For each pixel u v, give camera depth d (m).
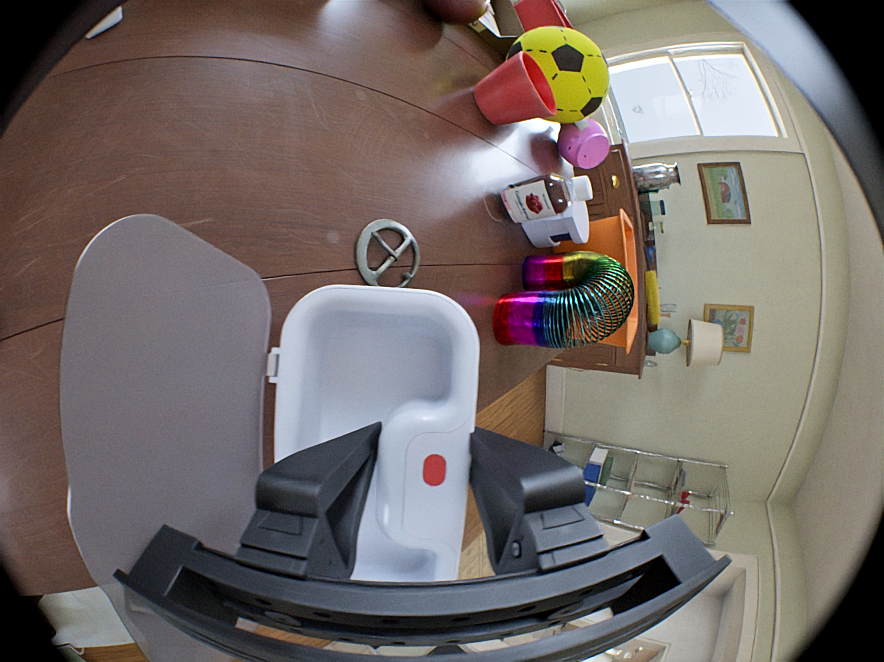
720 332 1.126
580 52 0.240
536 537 0.053
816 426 0.630
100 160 0.065
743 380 1.188
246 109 0.130
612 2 0.836
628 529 1.458
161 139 0.093
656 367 1.725
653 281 1.303
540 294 0.322
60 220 0.053
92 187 0.066
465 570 1.782
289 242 0.172
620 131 1.449
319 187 0.183
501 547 0.080
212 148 0.121
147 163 0.091
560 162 0.568
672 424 1.656
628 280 0.282
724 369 1.306
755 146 0.725
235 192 0.140
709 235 1.239
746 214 0.968
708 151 1.031
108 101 0.051
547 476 0.065
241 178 0.141
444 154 0.276
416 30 0.225
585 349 1.723
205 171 0.122
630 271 0.589
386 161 0.223
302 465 0.072
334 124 0.182
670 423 1.669
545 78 0.287
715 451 1.365
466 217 0.308
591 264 0.322
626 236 0.571
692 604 1.147
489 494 0.098
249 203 0.148
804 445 0.705
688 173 1.217
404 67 0.222
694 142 1.082
